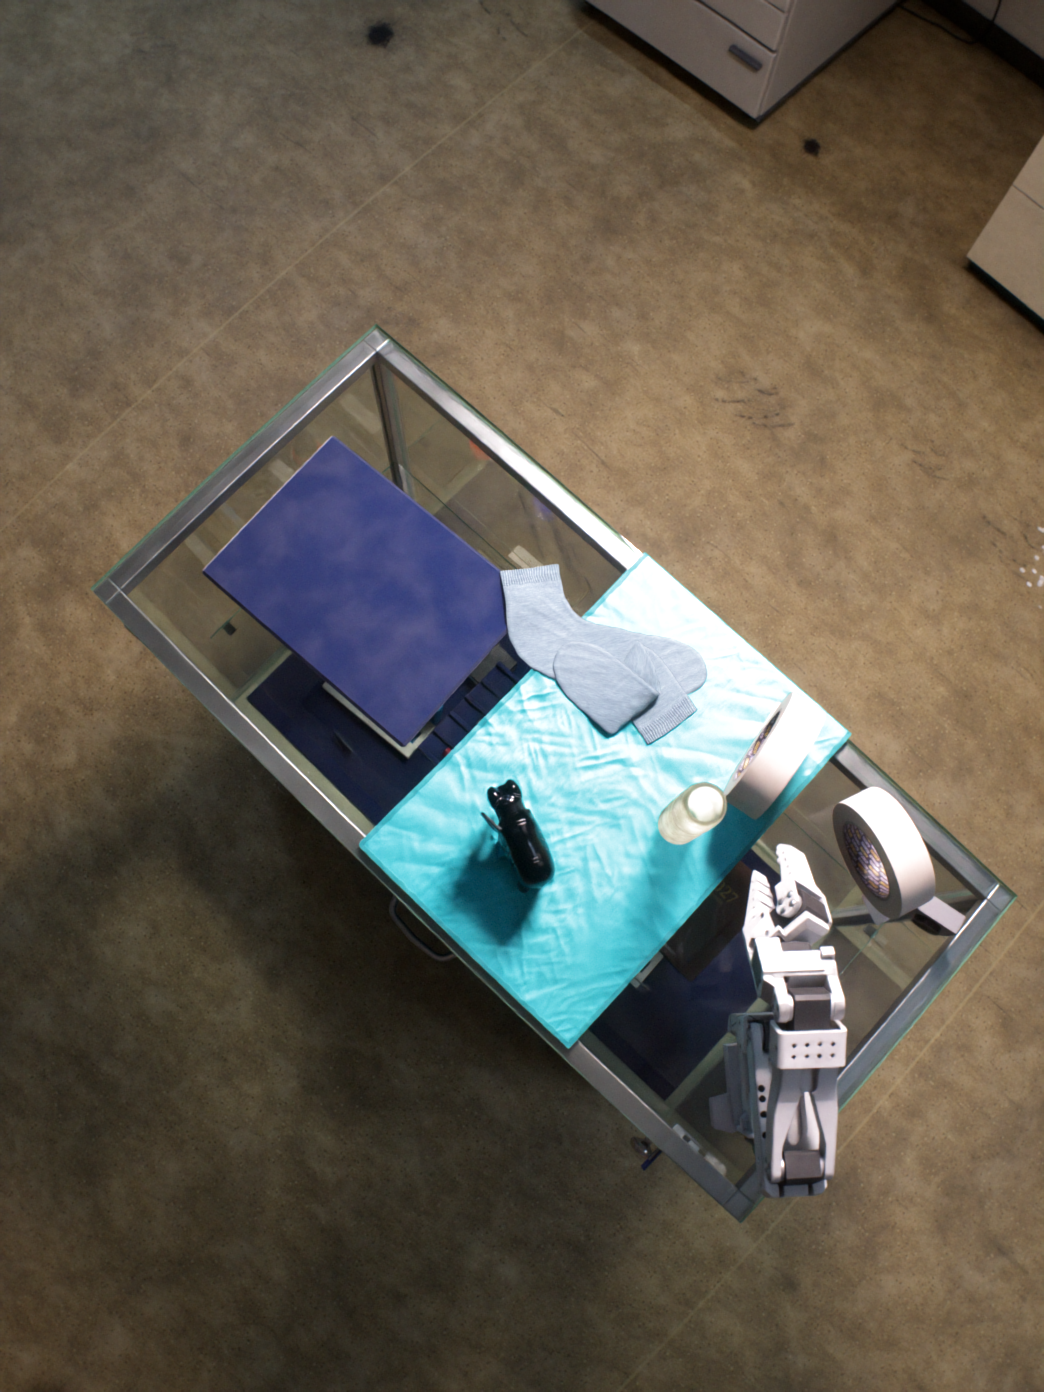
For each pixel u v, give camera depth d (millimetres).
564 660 1131
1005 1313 1894
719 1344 1890
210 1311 1903
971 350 2323
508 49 2499
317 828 2099
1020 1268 1912
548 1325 1900
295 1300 1909
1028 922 2056
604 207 2397
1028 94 2486
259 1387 1872
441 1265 1924
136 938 2053
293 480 1172
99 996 2029
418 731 1116
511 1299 1911
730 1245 1930
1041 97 2485
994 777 2118
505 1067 2003
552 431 2276
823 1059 829
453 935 1076
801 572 2210
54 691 2157
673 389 2297
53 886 2073
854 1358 1881
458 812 1102
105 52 2508
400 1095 1992
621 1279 1918
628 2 2315
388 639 1133
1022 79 2497
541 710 1125
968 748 2131
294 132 2445
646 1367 1882
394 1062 2005
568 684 1127
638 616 1146
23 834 2095
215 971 2040
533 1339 1894
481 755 1115
